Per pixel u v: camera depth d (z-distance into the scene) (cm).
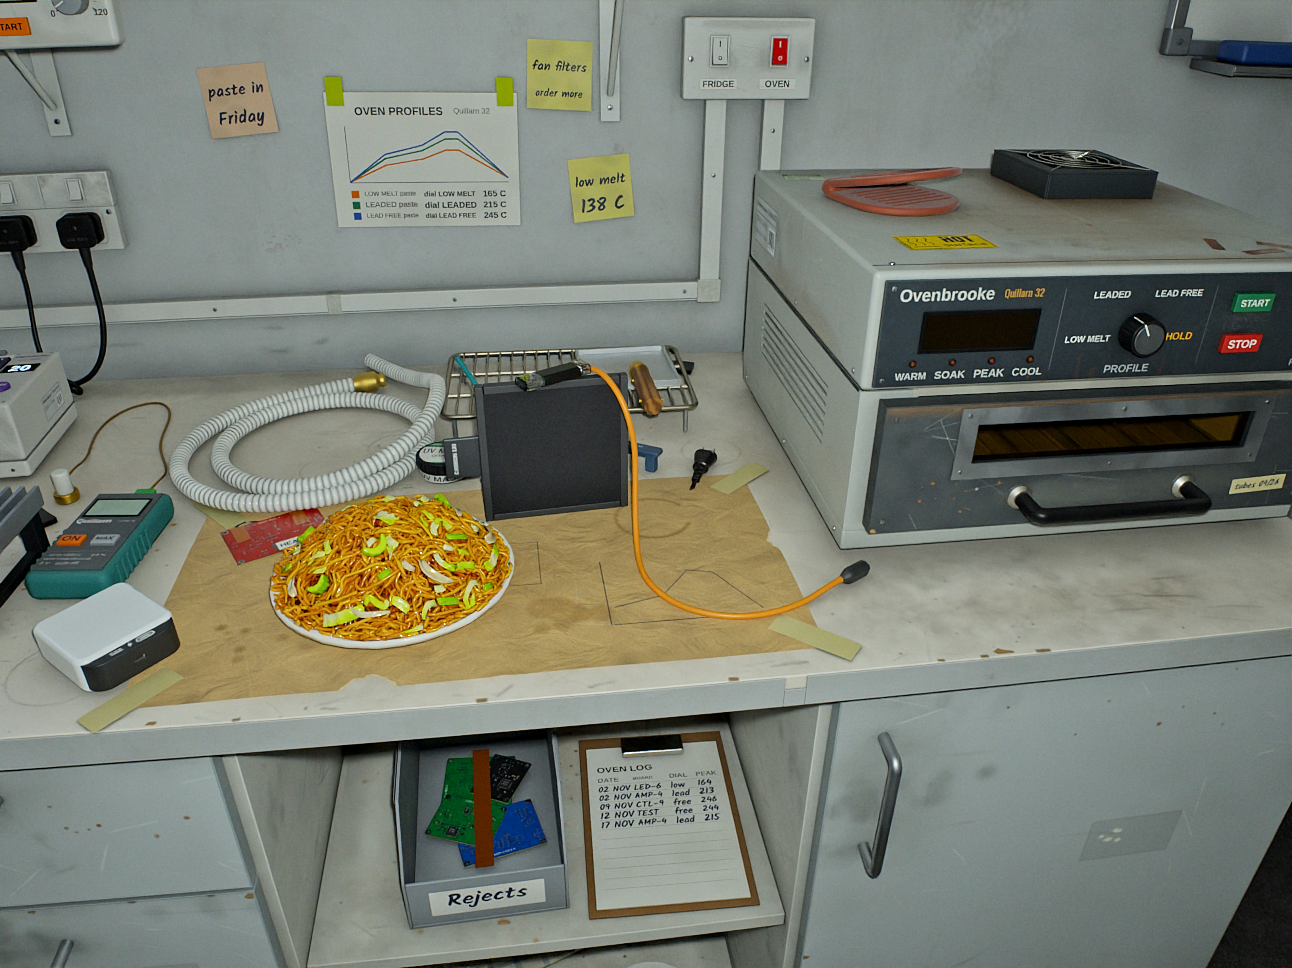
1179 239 78.0
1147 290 71.4
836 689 68.8
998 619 73.6
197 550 80.4
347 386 107.6
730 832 97.6
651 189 112.7
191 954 76.9
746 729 102.7
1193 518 83.5
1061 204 88.2
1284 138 120.2
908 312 69.6
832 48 107.6
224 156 104.2
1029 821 83.3
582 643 70.5
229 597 74.8
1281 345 75.6
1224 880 92.8
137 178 103.9
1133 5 109.5
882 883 84.6
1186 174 120.9
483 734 107.9
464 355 110.6
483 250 113.4
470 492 89.5
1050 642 71.2
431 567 71.5
